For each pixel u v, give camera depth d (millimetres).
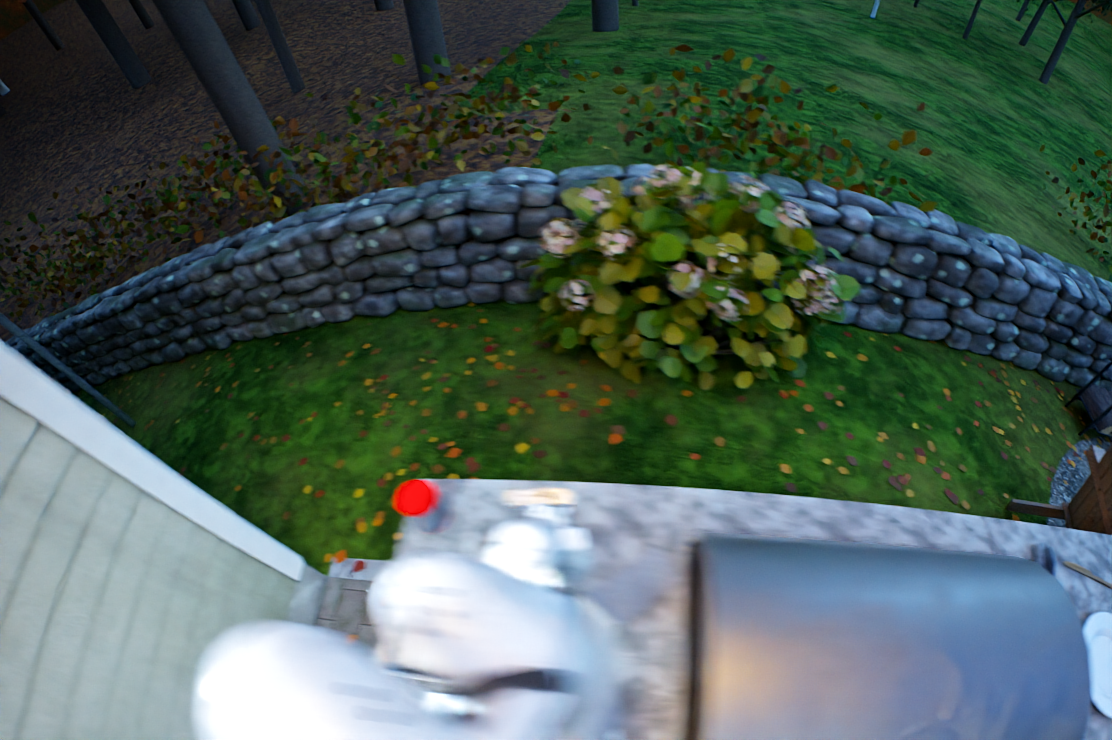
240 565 1273
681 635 787
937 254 1840
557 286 1744
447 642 266
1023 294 1820
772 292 1593
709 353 1976
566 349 2189
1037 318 1932
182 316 2200
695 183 1433
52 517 589
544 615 303
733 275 1566
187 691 1018
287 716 175
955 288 1955
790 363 2003
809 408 2102
